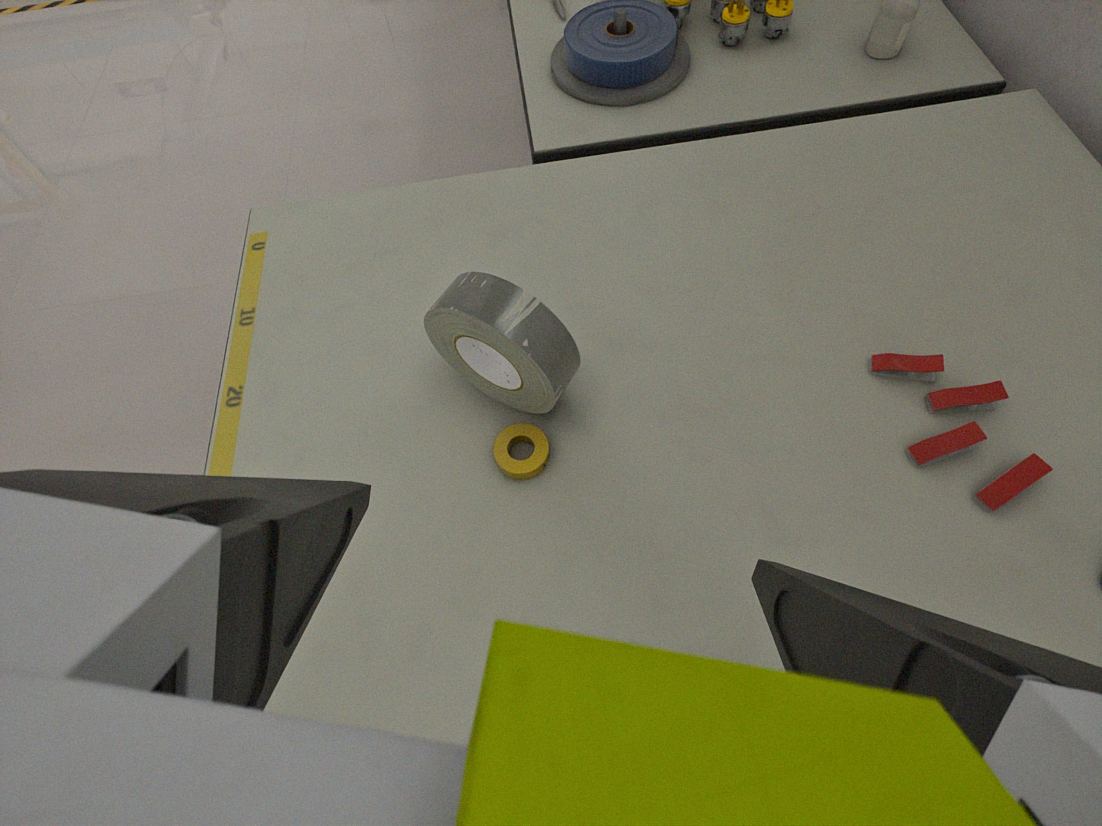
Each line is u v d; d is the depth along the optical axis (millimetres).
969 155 677
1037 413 523
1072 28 703
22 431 1584
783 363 569
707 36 860
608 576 488
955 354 558
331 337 630
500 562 501
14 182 2091
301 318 646
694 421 548
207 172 2031
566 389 576
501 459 531
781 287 612
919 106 775
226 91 2249
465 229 689
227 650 66
